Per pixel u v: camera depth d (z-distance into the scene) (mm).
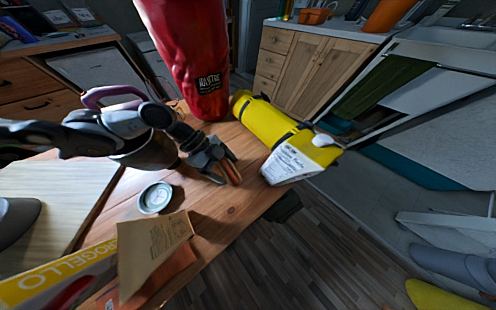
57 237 234
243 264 738
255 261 745
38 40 658
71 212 259
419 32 704
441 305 544
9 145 109
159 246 127
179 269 196
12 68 610
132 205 277
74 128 109
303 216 878
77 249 233
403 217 803
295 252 763
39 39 686
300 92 1131
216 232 242
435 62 528
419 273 693
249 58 2116
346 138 1165
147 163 208
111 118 135
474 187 760
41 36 732
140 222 128
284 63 1079
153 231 131
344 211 889
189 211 266
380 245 770
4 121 100
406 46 581
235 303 649
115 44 1035
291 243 790
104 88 296
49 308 105
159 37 212
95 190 286
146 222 133
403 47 589
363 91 752
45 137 92
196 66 252
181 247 218
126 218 261
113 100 978
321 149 133
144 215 264
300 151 134
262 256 757
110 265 161
